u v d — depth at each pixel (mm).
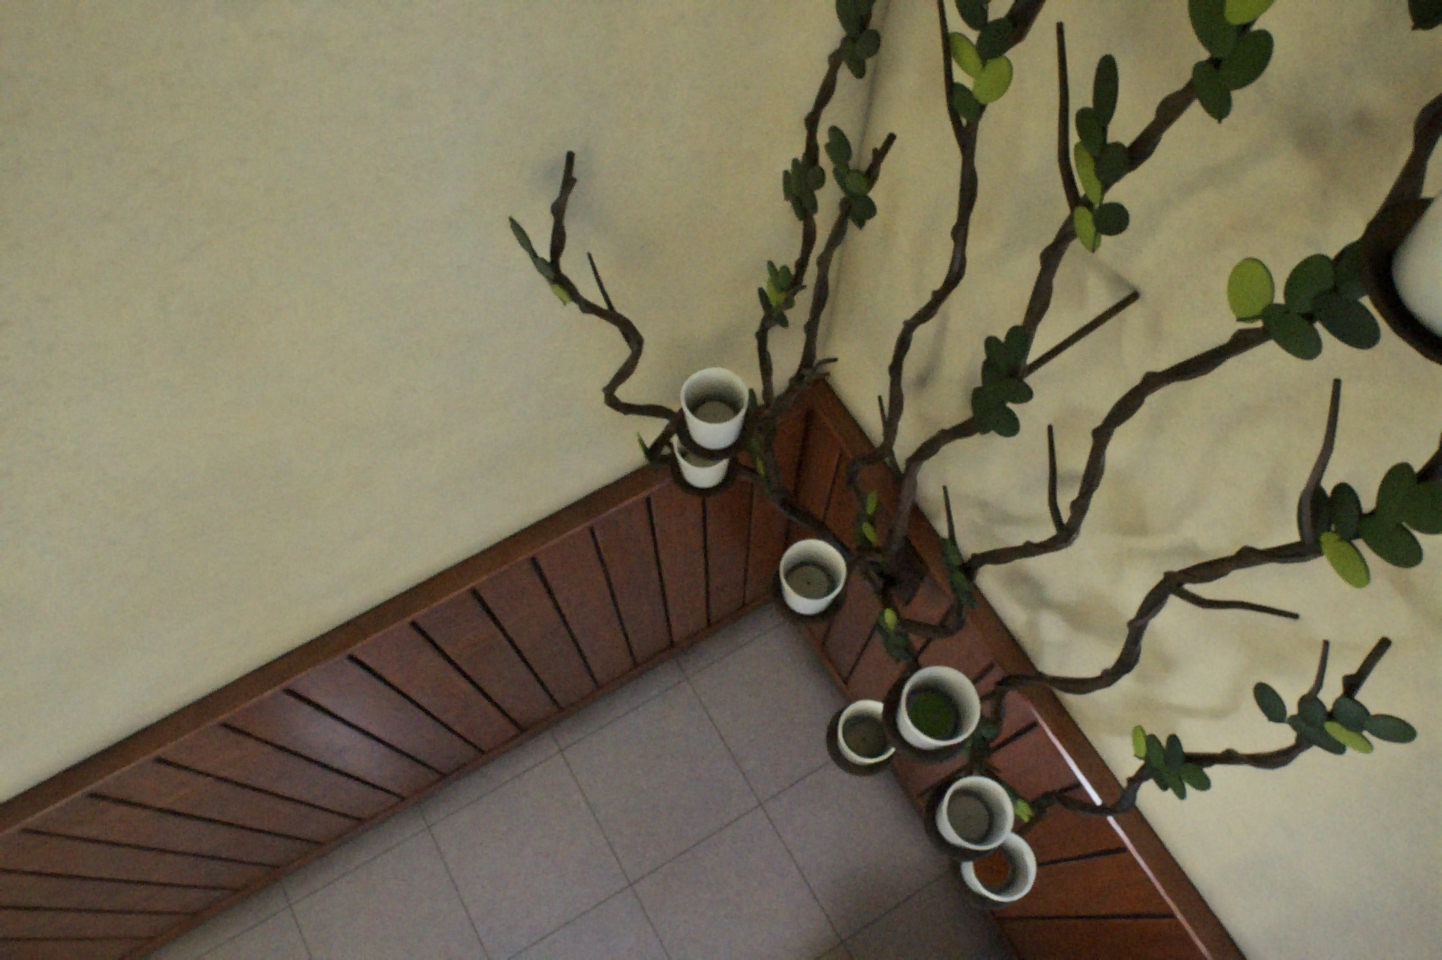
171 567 970
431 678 1560
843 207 772
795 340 1311
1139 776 800
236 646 1172
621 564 1601
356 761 1696
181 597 1023
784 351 1321
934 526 1337
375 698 1504
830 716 2215
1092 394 870
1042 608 1161
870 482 1367
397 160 714
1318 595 730
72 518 832
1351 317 447
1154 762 764
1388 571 656
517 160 778
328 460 968
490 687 1756
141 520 886
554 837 2098
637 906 2040
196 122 602
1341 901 885
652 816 2119
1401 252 326
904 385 1209
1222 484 770
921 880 2066
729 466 1103
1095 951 1519
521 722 2051
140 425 788
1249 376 689
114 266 654
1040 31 710
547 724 2157
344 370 872
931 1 805
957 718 823
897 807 2131
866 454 1034
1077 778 1205
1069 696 1209
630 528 1495
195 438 837
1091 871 1374
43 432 737
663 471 1372
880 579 1167
